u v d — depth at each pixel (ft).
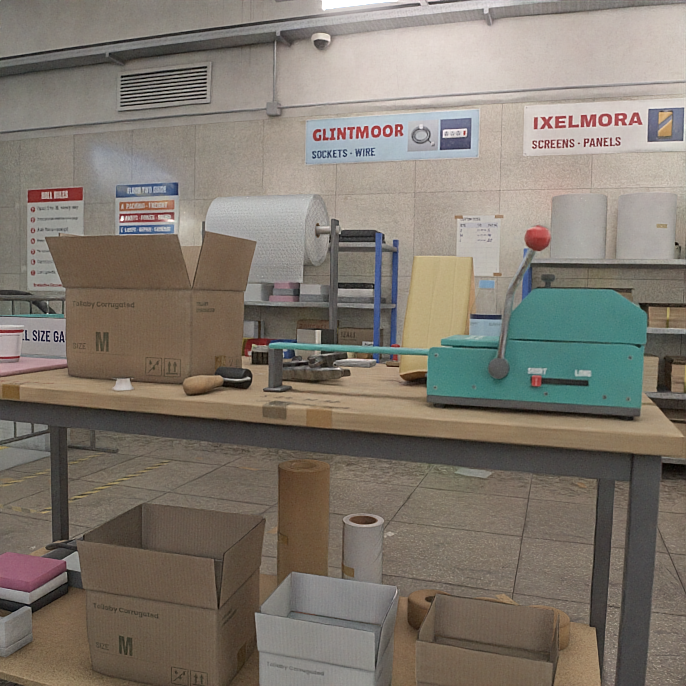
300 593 4.779
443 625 4.465
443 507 10.807
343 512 10.460
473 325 4.282
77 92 18.334
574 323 3.416
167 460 13.490
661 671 5.966
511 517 10.350
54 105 18.604
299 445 3.733
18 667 4.690
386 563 8.454
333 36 15.936
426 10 14.560
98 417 4.152
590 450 3.249
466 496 11.439
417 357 4.574
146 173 17.772
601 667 5.492
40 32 18.631
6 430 14.200
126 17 17.711
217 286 4.638
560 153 14.462
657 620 6.963
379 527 5.601
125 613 4.553
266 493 11.387
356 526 5.552
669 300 13.964
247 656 4.905
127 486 11.581
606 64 14.075
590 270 14.430
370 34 15.650
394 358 5.866
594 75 14.165
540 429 3.214
